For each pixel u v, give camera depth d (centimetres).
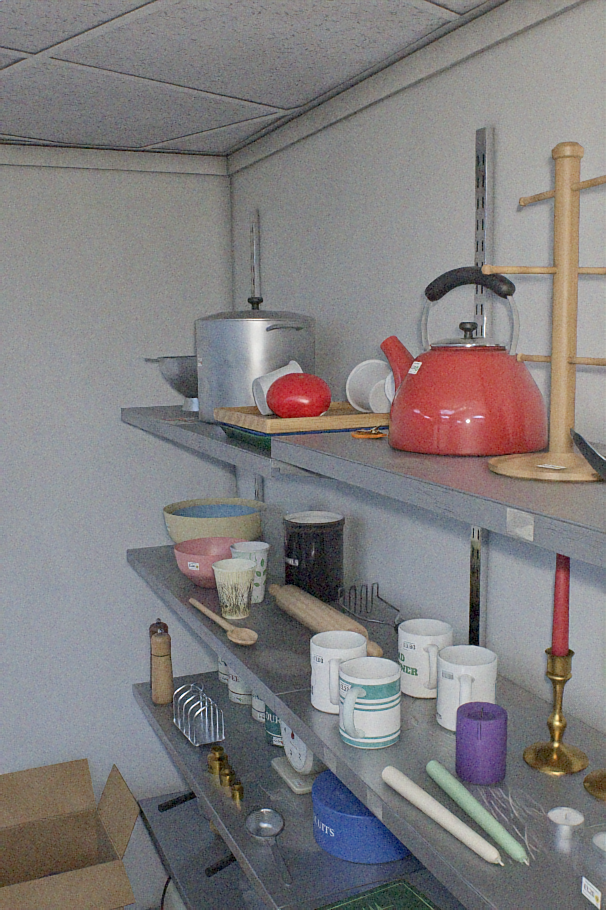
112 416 239.8
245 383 172.3
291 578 179.6
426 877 146.0
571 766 108.3
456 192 145.0
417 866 149.2
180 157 236.9
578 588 124.0
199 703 217.3
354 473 104.3
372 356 175.4
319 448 114.5
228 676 218.9
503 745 106.1
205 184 241.6
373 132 168.9
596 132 114.7
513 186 131.3
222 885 197.2
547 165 124.0
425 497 90.0
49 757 244.7
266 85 173.5
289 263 210.1
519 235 130.9
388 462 101.7
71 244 230.2
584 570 122.7
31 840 232.2
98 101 182.6
